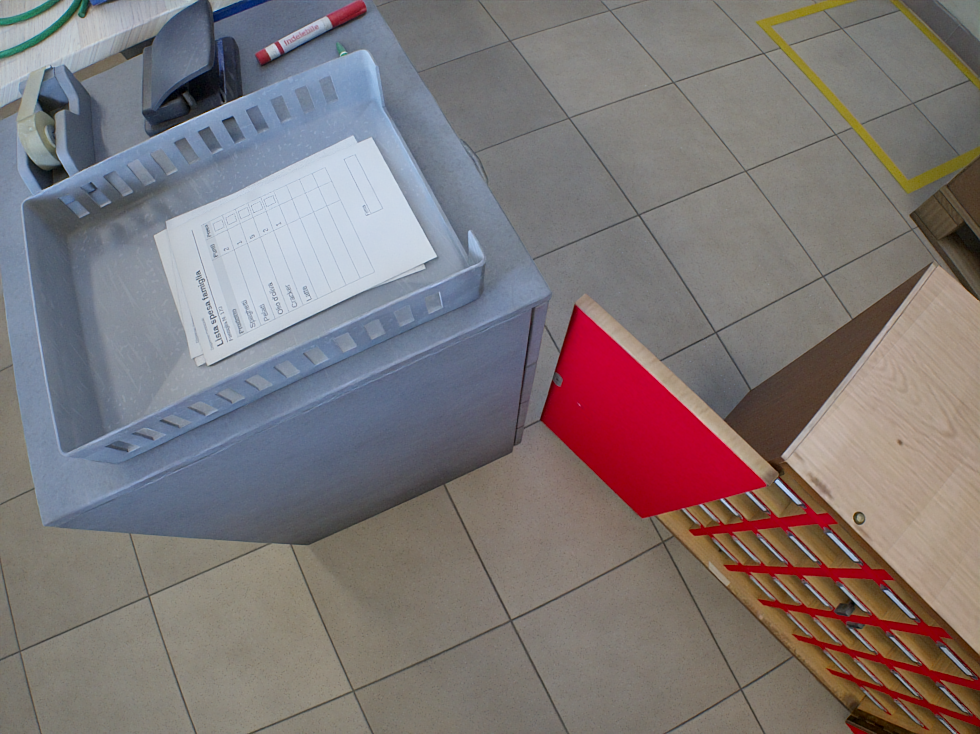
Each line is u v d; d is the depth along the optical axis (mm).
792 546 803
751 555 901
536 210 1363
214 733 995
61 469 437
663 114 1460
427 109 550
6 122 571
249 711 1010
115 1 604
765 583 966
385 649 1051
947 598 503
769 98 1482
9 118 573
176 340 470
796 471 553
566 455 1172
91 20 595
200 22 510
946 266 1301
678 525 1100
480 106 1476
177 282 487
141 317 478
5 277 501
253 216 506
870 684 858
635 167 1402
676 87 1493
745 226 1343
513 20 1589
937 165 1407
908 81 1512
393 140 533
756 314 1266
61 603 1076
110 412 450
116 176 537
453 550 1114
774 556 889
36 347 475
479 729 998
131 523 517
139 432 444
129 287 489
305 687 1027
